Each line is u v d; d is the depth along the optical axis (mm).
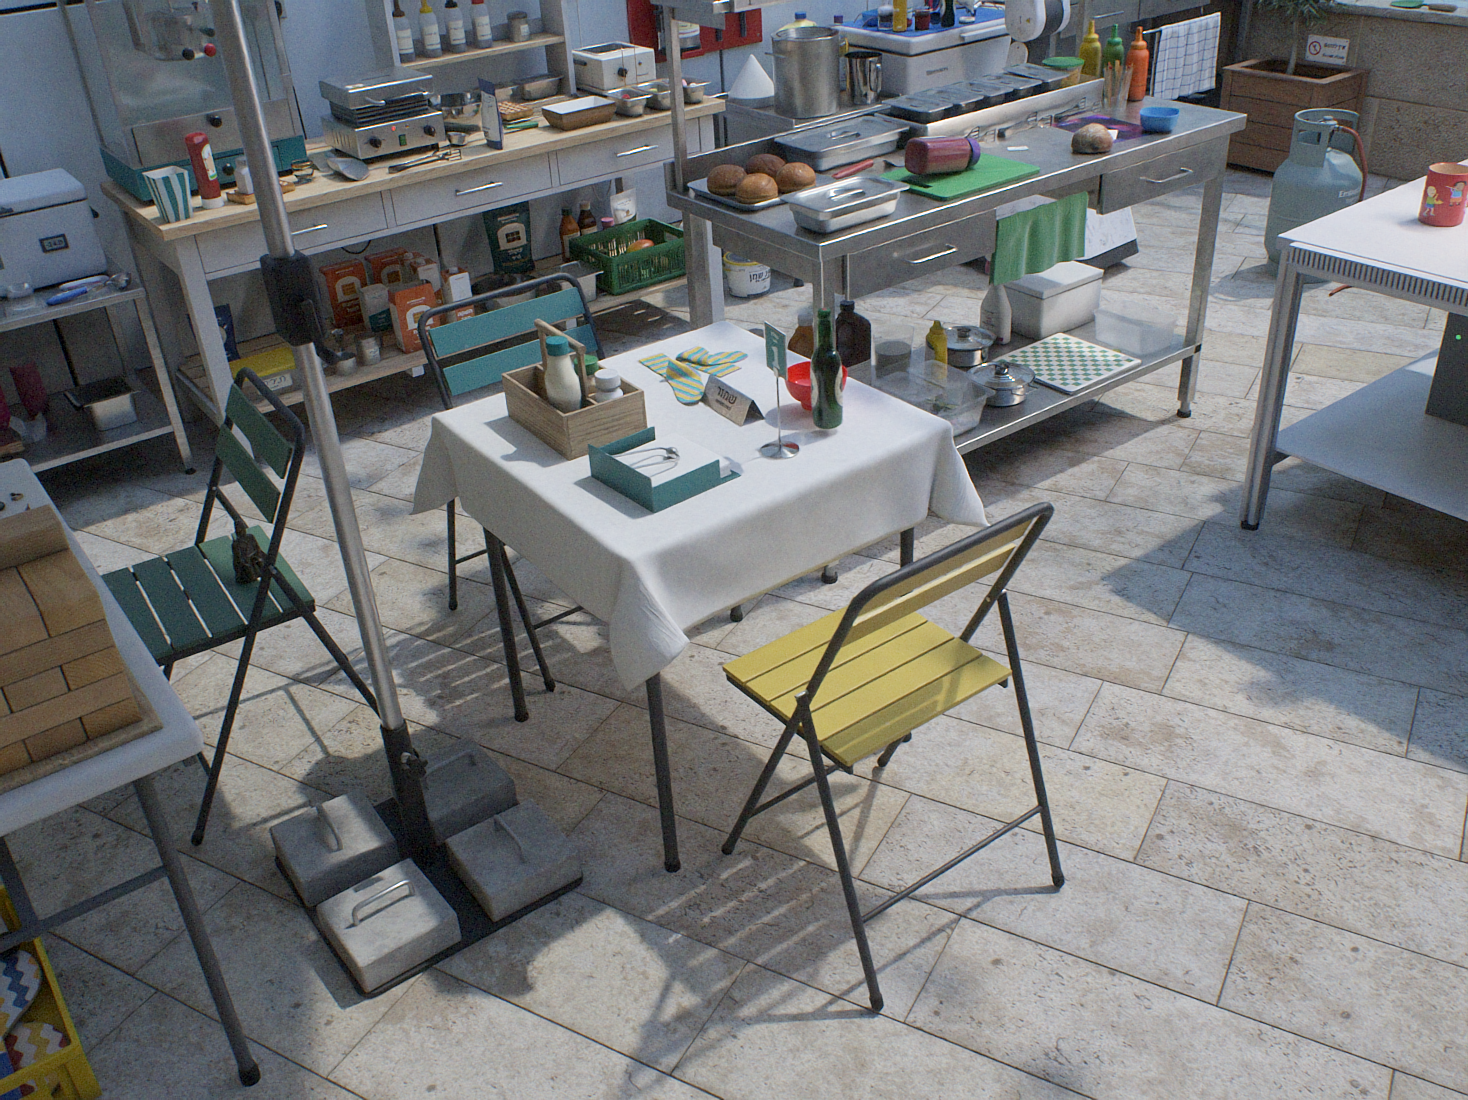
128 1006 2359
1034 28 4850
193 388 4260
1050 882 2482
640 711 2994
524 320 3056
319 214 3914
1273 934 2347
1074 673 3021
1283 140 5949
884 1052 2185
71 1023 2169
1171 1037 2177
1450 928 2335
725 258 5129
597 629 3283
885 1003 2269
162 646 2519
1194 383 4026
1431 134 5781
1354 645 3049
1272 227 4947
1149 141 3444
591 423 2430
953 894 2471
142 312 3871
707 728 2931
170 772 2908
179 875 1966
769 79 5217
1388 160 5974
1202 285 3854
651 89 4543
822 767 2123
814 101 4974
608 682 3094
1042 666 3050
